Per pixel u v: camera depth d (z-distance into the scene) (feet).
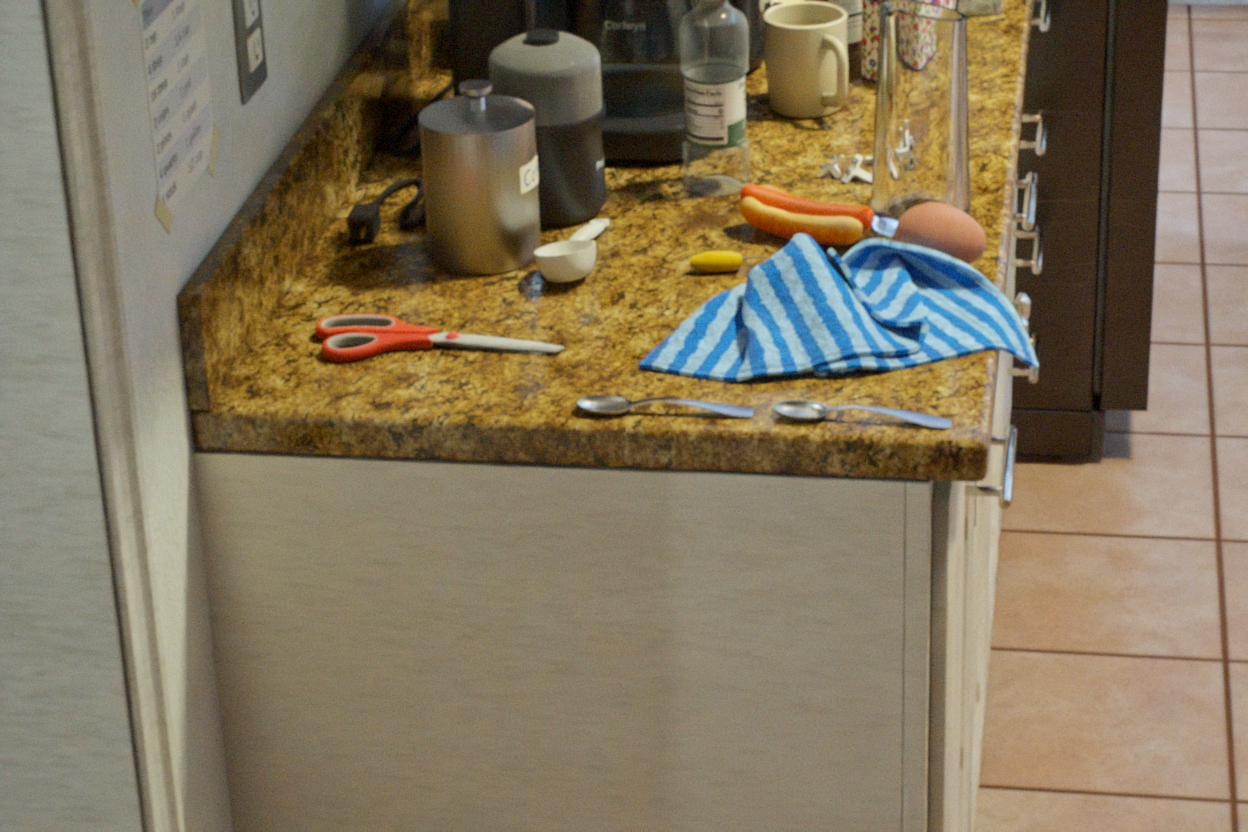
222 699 8.036
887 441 7.390
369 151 9.224
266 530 7.779
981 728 10.711
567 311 8.158
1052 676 12.071
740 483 7.499
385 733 8.002
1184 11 19.776
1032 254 13.318
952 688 7.798
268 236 8.117
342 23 9.084
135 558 7.168
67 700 7.272
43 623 7.183
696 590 7.656
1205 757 11.488
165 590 7.527
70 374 6.866
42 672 7.247
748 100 9.666
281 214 8.240
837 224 8.427
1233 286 15.603
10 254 6.752
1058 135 13.053
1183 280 15.696
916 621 7.595
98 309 6.830
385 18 9.517
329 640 7.899
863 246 8.189
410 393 7.708
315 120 8.665
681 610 7.690
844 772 7.829
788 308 7.900
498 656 7.839
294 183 8.363
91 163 6.729
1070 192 13.160
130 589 7.146
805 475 7.483
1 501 7.048
